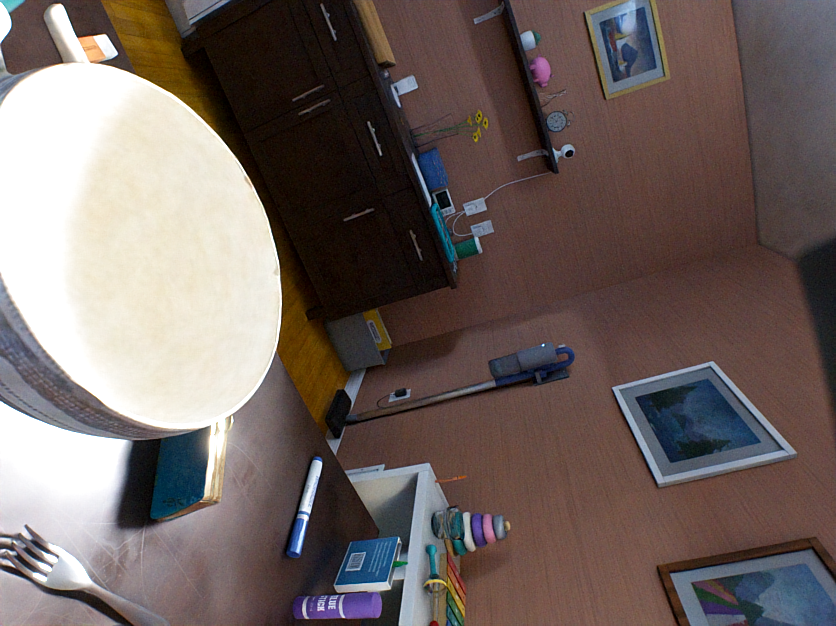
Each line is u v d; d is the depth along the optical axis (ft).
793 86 5.070
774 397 4.249
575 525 3.967
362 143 6.067
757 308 5.604
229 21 5.594
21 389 0.447
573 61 6.394
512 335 7.656
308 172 6.376
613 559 3.517
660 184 6.940
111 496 0.970
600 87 6.485
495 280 8.126
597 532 3.807
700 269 7.085
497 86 6.732
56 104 0.641
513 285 8.113
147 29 5.328
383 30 6.433
